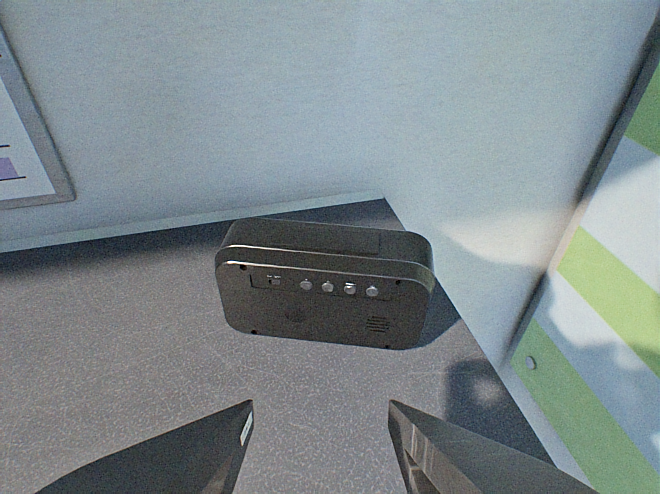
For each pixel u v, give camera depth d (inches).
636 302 17.17
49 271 13.03
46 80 11.20
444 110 15.10
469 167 17.12
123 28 10.93
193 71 12.06
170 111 12.60
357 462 8.85
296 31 12.11
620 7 14.33
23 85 10.87
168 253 13.79
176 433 3.90
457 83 14.55
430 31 13.14
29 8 10.13
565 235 21.60
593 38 14.83
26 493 8.23
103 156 12.91
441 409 9.80
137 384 10.13
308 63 12.78
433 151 16.13
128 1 10.59
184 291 12.51
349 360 10.78
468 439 3.81
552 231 21.30
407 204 17.51
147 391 10.00
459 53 13.87
